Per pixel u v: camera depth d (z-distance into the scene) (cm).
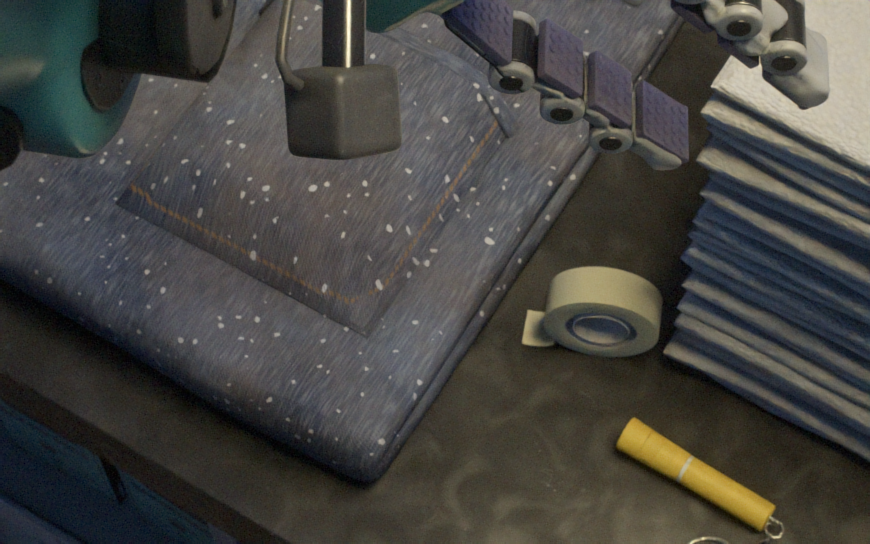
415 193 92.7
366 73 53.0
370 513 92.3
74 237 94.7
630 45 99.7
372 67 53.3
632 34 100.0
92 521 128.1
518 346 96.4
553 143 97.0
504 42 62.9
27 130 43.2
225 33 45.9
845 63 76.2
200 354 91.8
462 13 61.3
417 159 93.0
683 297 91.4
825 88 63.4
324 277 91.9
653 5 100.9
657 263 98.5
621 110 65.5
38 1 39.7
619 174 100.9
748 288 87.2
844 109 75.2
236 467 93.5
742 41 61.3
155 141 97.2
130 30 43.2
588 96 65.1
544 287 97.9
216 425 94.5
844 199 76.8
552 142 97.0
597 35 99.9
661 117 67.2
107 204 95.7
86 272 93.9
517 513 92.2
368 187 92.0
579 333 94.5
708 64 104.1
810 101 63.8
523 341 96.2
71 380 95.8
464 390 95.3
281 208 91.8
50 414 97.3
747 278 86.0
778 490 92.6
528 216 95.4
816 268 83.0
